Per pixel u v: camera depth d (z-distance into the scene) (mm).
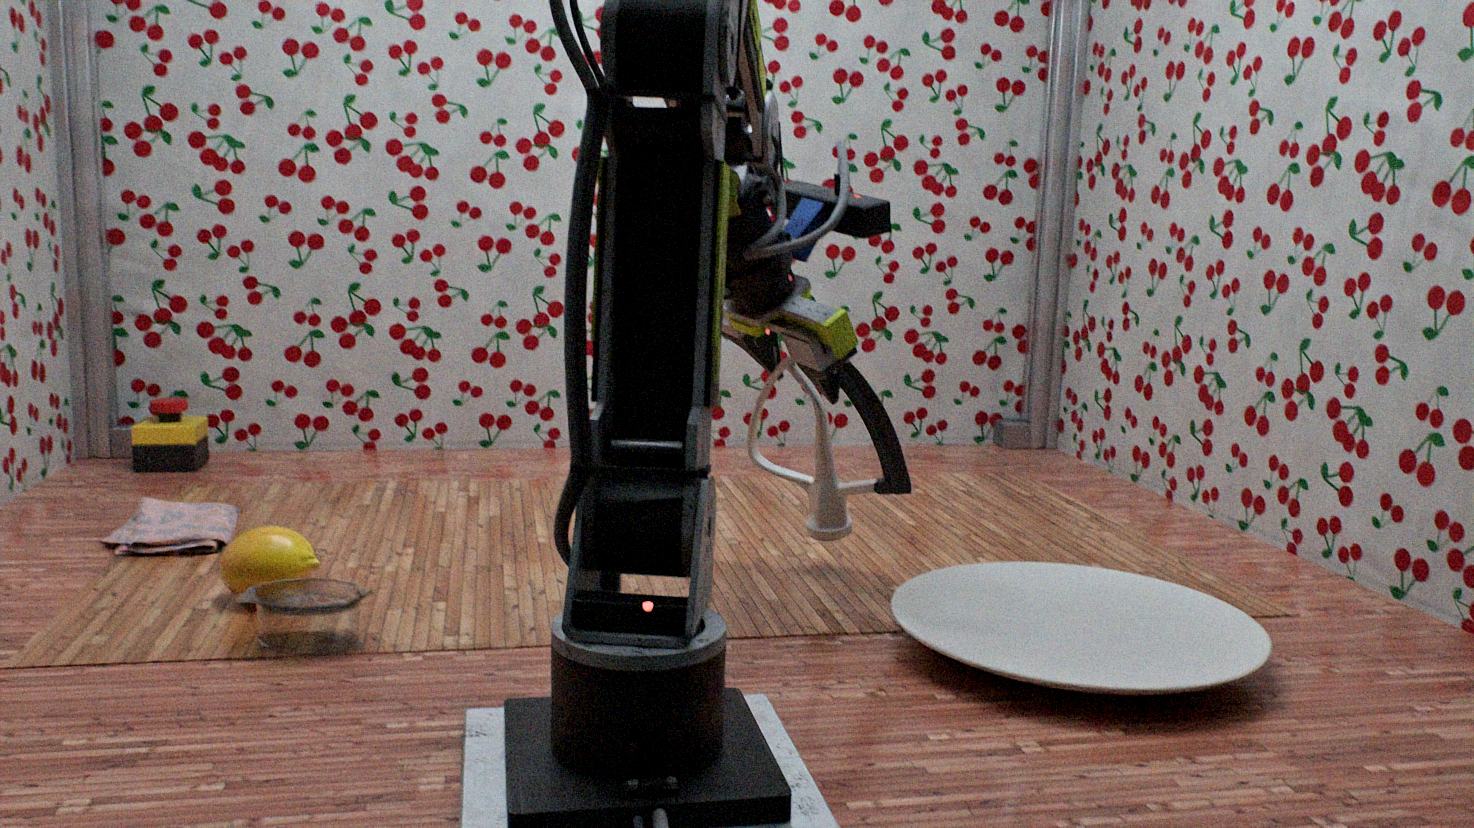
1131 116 1520
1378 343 1100
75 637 890
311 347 1541
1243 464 1297
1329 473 1165
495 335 1583
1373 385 1106
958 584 1014
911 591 976
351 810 656
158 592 994
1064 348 1700
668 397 692
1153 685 821
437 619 951
